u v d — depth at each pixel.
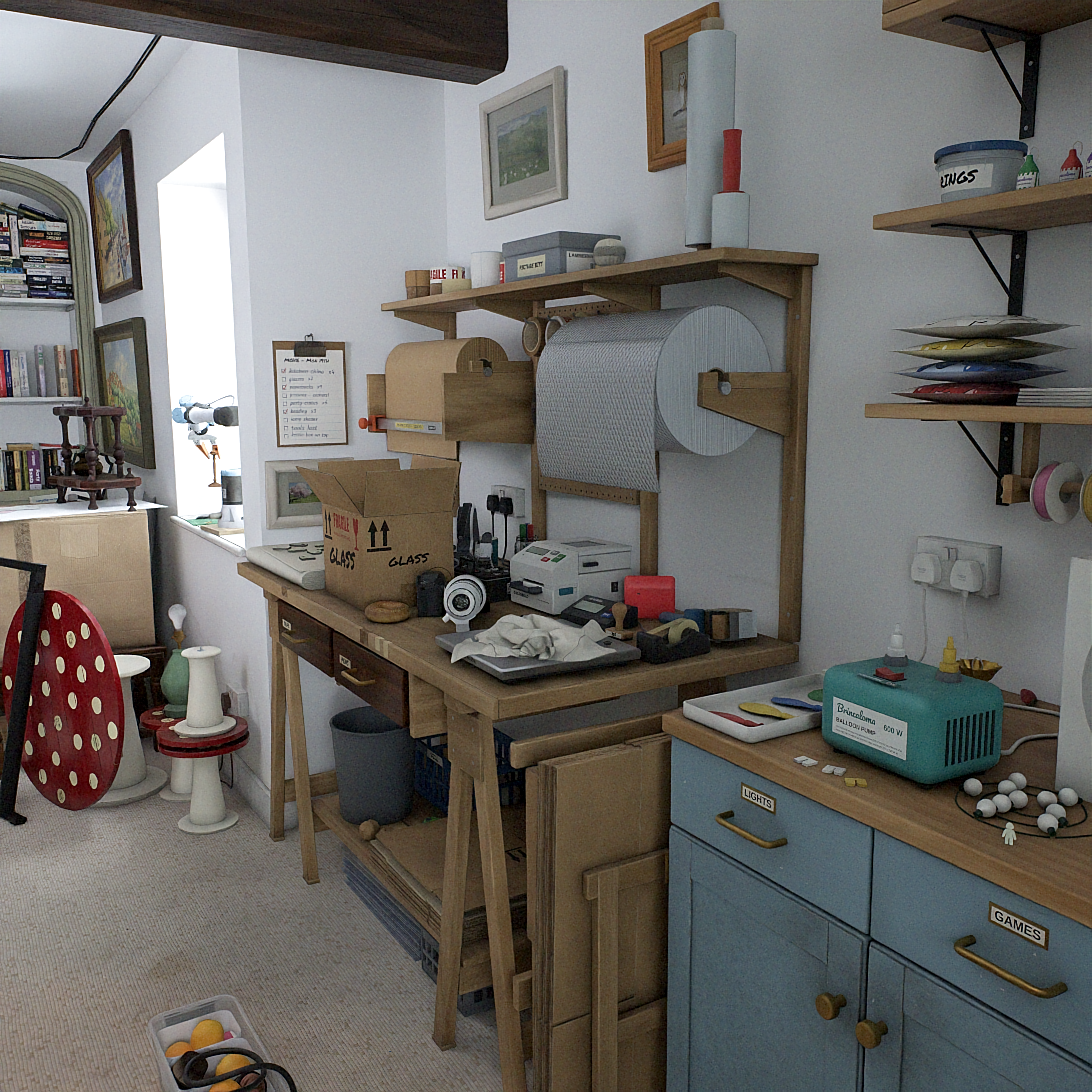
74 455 5.401
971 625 1.830
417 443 3.132
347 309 3.285
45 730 3.595
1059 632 1.690
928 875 1.252
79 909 2.883
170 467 4.295
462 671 1.981
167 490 4.384
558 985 1.759
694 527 2.458
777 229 2.149
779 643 2.177
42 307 5.516
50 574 3.873
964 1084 1.234
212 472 4.296
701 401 2.005
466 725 2.010
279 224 3.145
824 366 2.071
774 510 2.225
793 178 2.100
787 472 2.140
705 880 1.615
